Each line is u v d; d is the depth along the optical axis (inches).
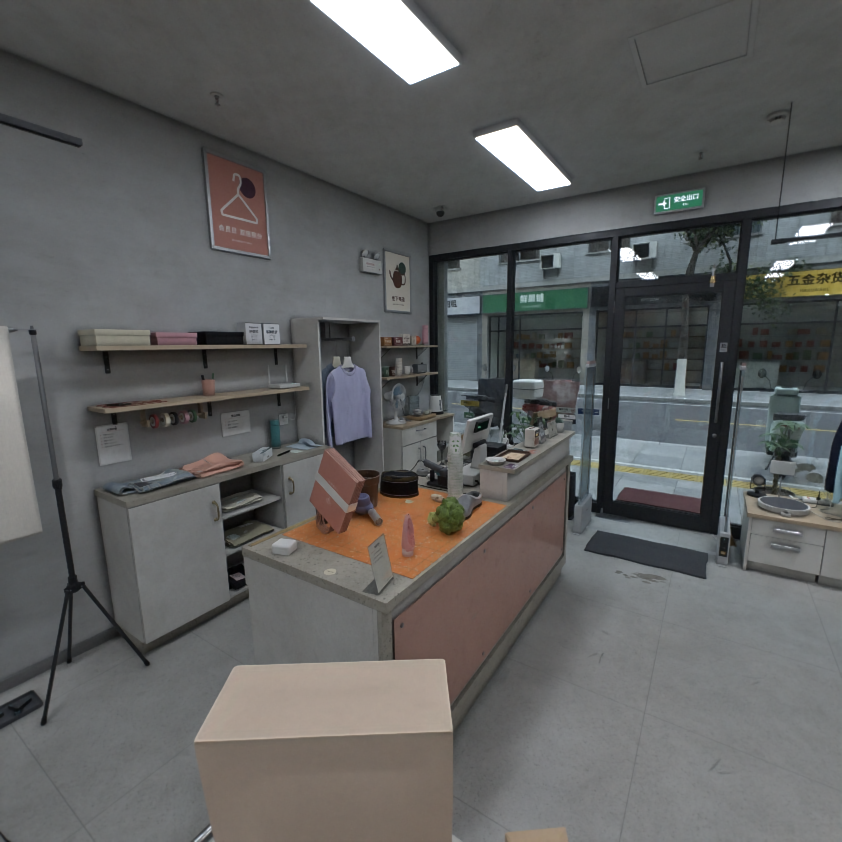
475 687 78.80
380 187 148.42
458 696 74.71
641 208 148.32
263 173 122.80
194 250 109.30
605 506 170.10
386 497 88.26
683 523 156.12
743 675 87.60
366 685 24.58
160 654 95.45
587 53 80.89
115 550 94.46
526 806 63.27
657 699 81.95
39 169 83.64
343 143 115.81
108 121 92.13
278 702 23.48
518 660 92.44
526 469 93.15
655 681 86.31
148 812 63.02
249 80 87.95
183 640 99.93
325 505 69.59
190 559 99.76
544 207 165.43
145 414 103.07
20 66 80.23
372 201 161.96
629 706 80.49
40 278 85.12
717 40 77.84
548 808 62.96
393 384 182.11
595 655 93.67
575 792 65.16
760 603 111.57
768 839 58.74
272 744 21.44
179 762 70.57
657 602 112.49
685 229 143.98
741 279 136.89
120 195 95.07
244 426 125.04
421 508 82.12
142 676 89.12
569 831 59.97
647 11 70.78
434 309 199.71
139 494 91.95
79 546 94.29
